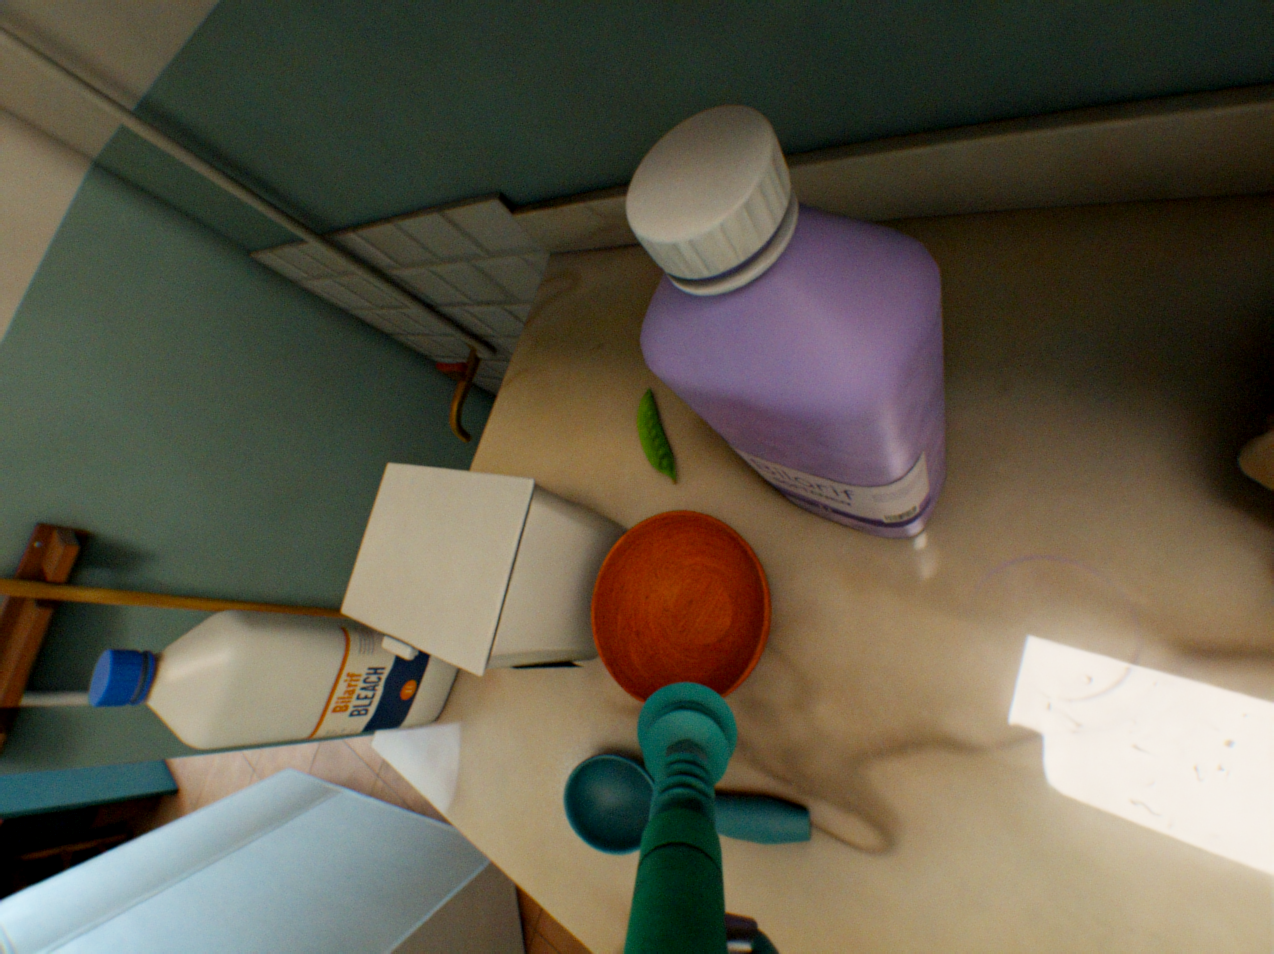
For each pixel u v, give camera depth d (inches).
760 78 11.83
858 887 10.34
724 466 14.71
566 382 19.08
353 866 49.38
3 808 77.16
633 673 12.70
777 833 10.72
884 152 12.15
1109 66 9.18
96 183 28.11
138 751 34.67
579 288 20.21
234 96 18.37
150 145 23.92
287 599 41.22
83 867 52.44
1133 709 8.95
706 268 4.75
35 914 45.39
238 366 35.62
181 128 21.61
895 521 9.99
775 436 7.19
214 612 37.15
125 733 33.91
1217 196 10.24
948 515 11.42
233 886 47.83
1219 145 9.28
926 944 9.50
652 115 13.85
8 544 27.94
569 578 13.11
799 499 11.55
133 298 30.45
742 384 6.03
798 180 13.74
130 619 33.17
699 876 3.60
